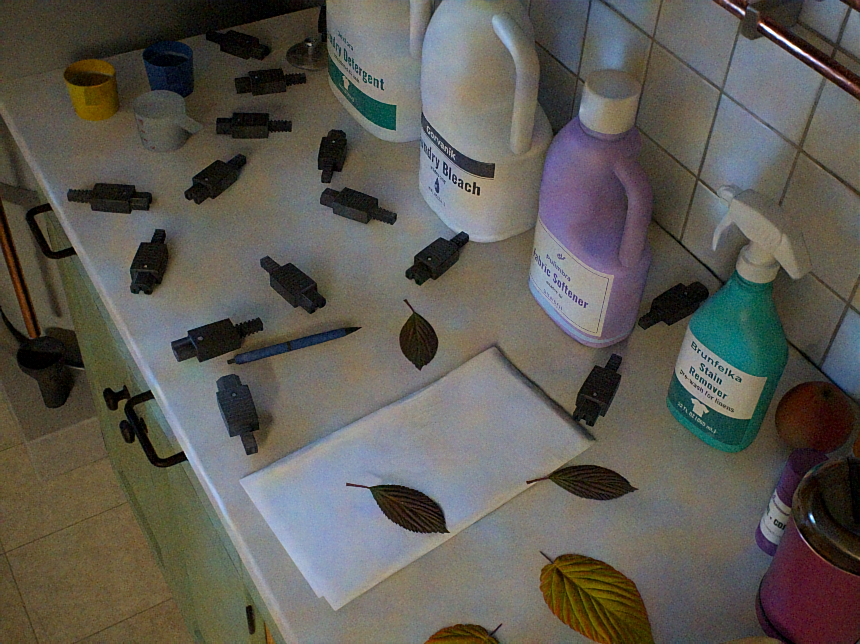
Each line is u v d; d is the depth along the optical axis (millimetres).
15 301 2033
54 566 1926
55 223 1461
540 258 1114
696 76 1131
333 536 940
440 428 1031
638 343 1126
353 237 1222
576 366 1099
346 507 962
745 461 1024
